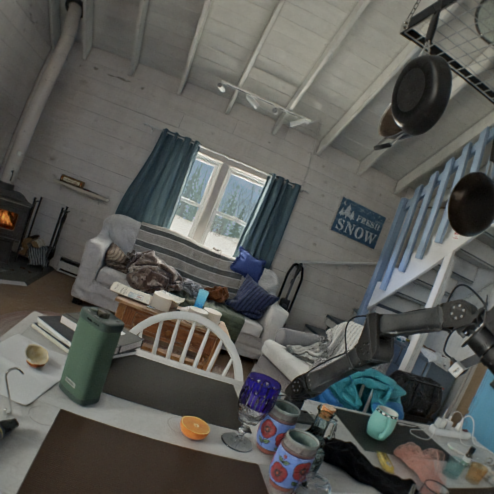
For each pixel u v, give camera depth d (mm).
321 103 4200
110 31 3907
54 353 916
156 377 1040
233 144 4592
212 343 2709
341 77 3784
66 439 611
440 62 826
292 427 833
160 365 1135
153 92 4358
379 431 1115
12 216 3928
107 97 4270
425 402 2851
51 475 503
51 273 4160
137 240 4102
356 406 1391
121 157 4383
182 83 4222
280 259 4850
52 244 4348
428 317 789
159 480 608
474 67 3008
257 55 3818
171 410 887
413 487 687
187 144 4368
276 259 4841
